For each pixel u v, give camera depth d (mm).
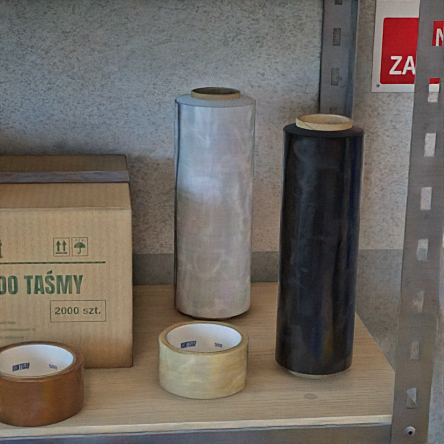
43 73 1315
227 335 1137
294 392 1097
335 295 1092
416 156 976
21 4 1289
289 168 1071
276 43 1338
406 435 1053
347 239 1082
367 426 1051
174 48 1325
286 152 1073
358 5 1298
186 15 1315
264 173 1383
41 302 1118
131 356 1144
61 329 1127
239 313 1273
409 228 995
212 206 1223
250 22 1327
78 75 1321
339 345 1111
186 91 1342
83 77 1322
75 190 1152
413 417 1050
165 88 1337
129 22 1310
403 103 1378
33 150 1340
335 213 1065
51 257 1105
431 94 1379
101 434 1021
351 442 1054
